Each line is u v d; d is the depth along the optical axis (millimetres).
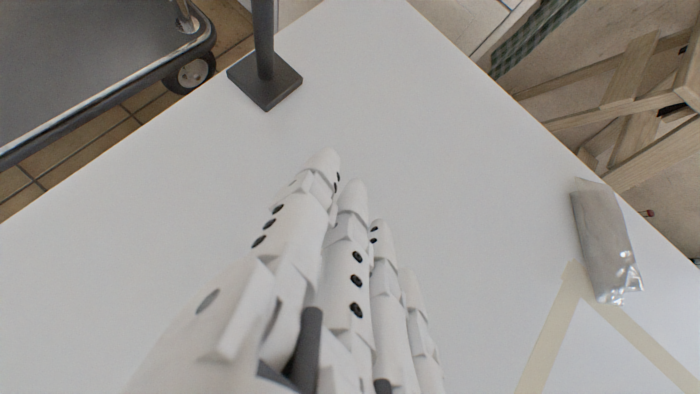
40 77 643
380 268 88
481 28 562
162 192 252
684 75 547
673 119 609
